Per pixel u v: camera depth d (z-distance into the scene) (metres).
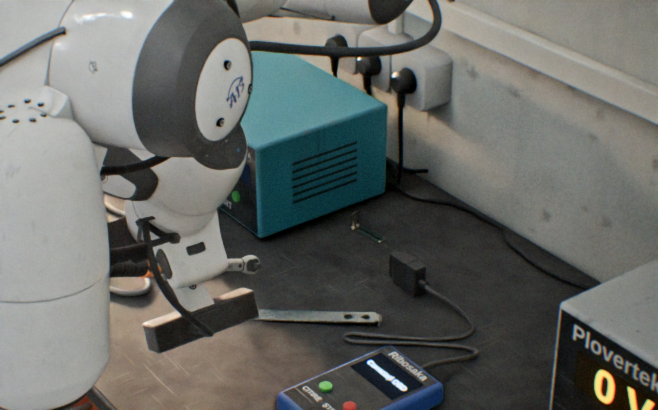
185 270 1.345
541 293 1.837
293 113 1.991
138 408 1.650
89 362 0.891
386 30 2.095
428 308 1.816
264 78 2.106
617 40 1.709
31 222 0.828
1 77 0.878
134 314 1.830
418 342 1.739
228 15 0.860
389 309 1.817
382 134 2.027
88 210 0.851
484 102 1.972
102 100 0.849
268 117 1.983
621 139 1.757
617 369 1.344
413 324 1.784
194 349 1.754
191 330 1.360
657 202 1.737
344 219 2.033
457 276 1.883
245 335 1.777
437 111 2.076
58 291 0.851
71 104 0.863
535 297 1.829
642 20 1.663
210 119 0.846
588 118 1.798
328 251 1.954
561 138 1.855
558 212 1.908
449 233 1.985
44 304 0.850
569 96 1.816
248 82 0.871
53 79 0.862
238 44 0.858
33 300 0.847
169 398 1.665
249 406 1.645
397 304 1.827
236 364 1.721
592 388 1.385
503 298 1.830
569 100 1.818
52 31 0.855
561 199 1.894
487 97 1.963
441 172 2.116
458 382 1.671
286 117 1.980
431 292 1.806
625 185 1.777
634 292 1.400
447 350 1.731
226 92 0.846
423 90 2.003
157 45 0.829
